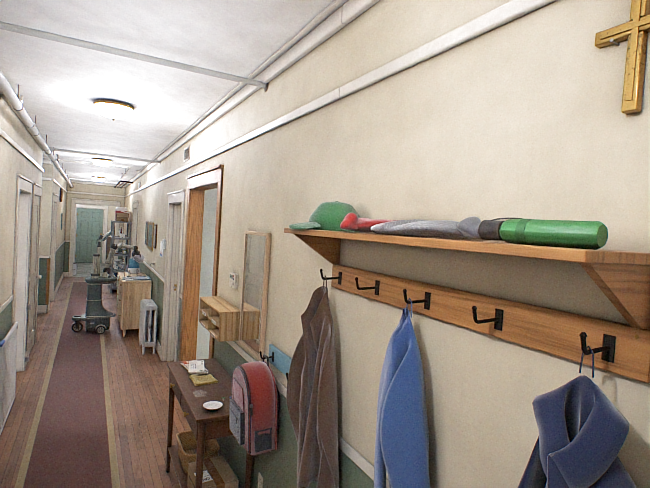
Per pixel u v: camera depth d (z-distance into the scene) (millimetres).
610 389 826
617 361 800
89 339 6284
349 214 1214
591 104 877
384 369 1286
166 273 5499
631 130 810
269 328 2368
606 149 849
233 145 3038
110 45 2300
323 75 1917
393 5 1481
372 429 1496
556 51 949
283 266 2230
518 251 739
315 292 1677
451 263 1199
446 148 1233
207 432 2320
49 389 4442
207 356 4704
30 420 3775
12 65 2721
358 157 1640
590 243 739
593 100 874
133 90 3101
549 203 950
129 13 1922
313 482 1858
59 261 10424
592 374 772
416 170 1343
